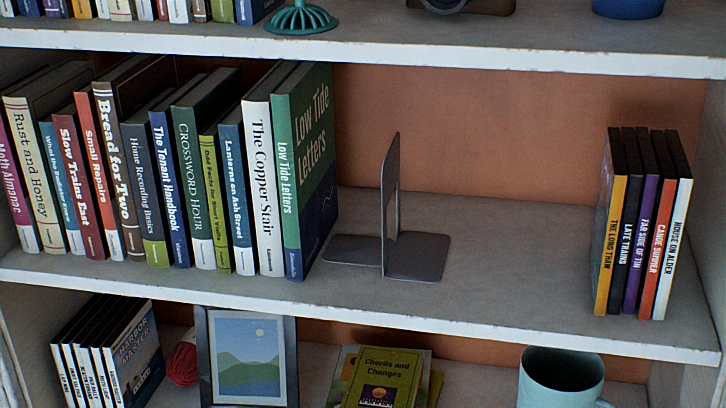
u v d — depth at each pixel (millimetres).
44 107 975
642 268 883
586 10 838
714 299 888
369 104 1137
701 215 986
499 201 1154
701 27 767
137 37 805
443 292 947
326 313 932
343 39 763
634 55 698
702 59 686
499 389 1271
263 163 906
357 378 1193
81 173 968
